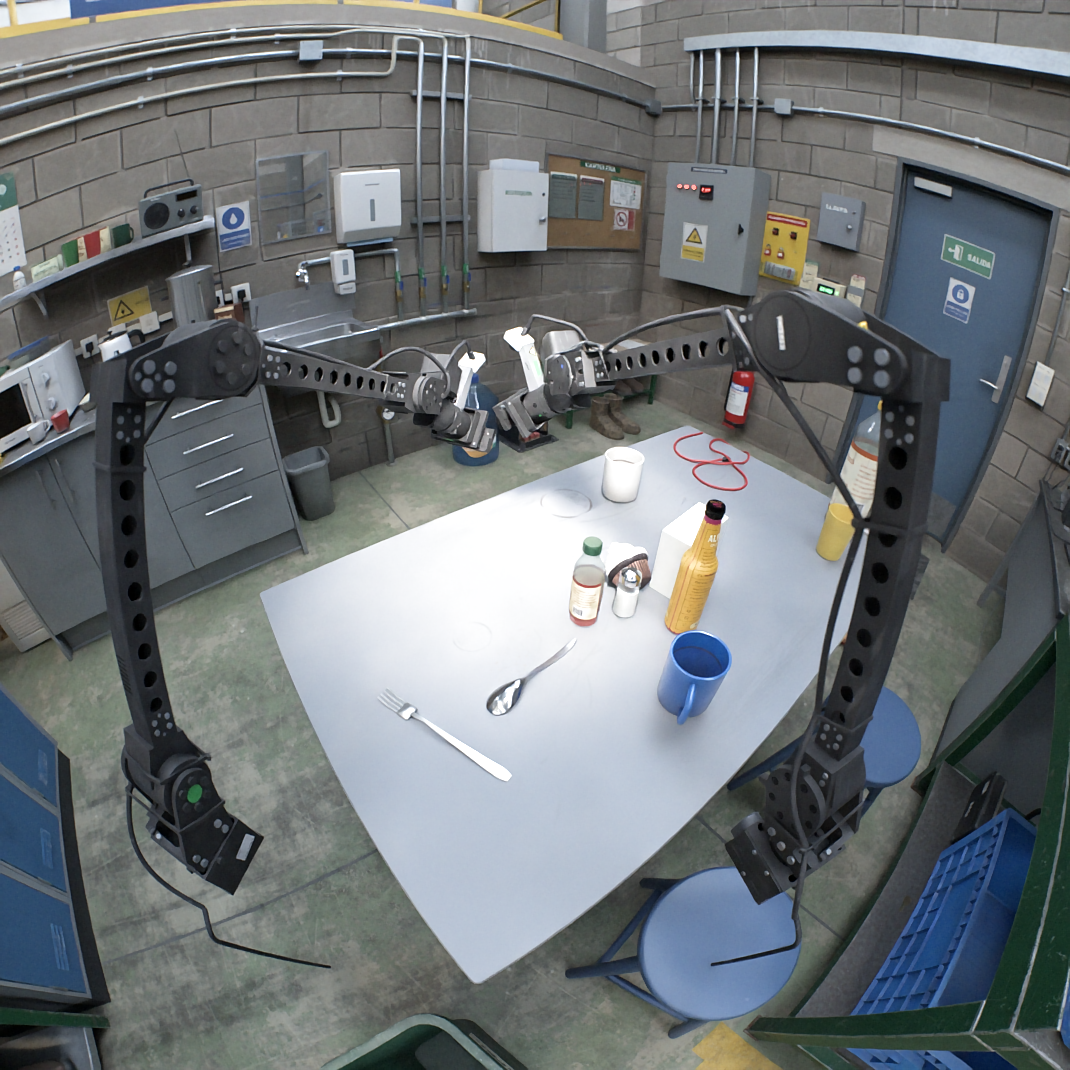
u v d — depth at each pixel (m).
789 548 0.894
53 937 0.428
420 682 0.633
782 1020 0.548
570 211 2.454
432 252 2.144
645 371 0.500
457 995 0.736
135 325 1.386
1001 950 0.460
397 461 2.619
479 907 0.396
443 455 2.704
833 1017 0.425
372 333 1.839
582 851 0.452
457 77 1.599
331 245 1.809
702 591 0.652
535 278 2.606
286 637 0.678
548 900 0.406
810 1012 0.529
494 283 2.465
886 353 0.210
